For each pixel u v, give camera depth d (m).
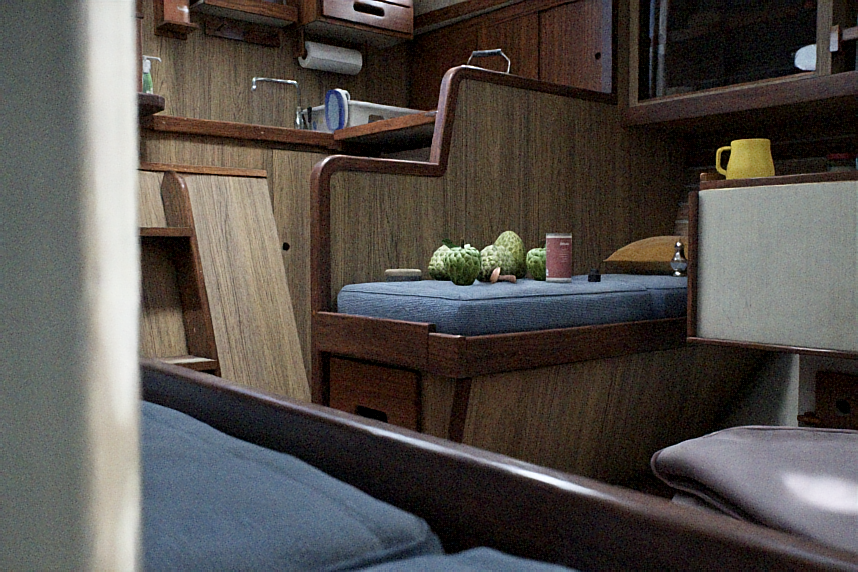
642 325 1.834
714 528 0.329
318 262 1.849
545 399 1.704
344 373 1.800
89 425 0.083
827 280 1.549
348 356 1.816
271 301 2.314
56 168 0.080
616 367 1.836
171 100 2.699
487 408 1.597
